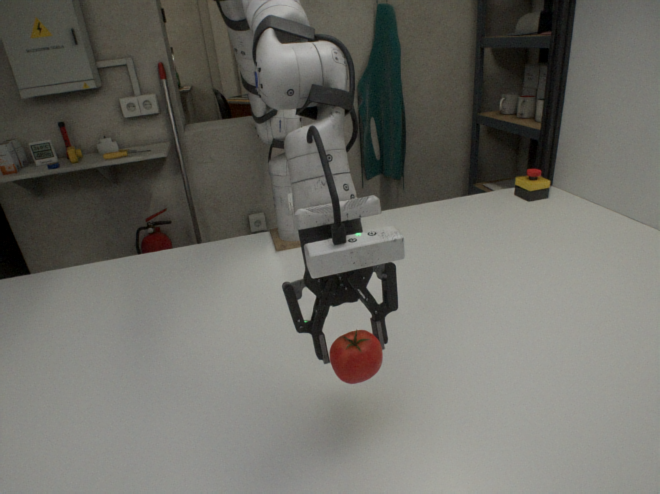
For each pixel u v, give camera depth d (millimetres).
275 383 638
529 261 893
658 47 881
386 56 1975
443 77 2170
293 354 695
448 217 1140
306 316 788
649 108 932
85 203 1983
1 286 1003
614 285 783
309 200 460
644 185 982
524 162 2432
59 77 1656
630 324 679
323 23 1923
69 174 1913
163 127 1935
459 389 594
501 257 920
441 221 1120
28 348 766
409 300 805
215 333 765
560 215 1088
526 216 1101
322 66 451
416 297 812
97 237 2062
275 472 502
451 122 2284
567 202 1161
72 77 1668
